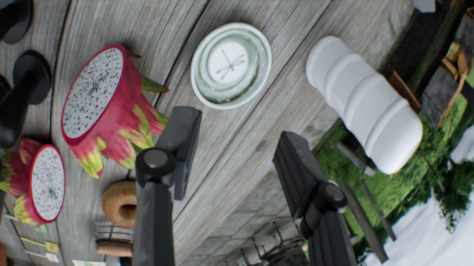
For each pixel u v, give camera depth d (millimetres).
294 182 75
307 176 69
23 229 257
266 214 2773
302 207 69
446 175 24473
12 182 128
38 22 115
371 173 2137
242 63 240
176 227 451
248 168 399
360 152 2817
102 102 133
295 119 358
